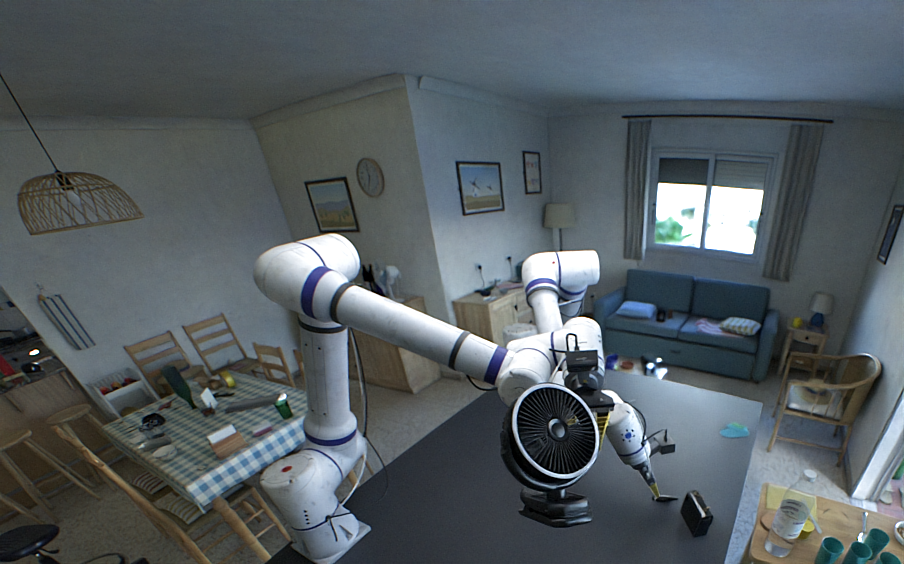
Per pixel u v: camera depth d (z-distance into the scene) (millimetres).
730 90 2632
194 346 2946
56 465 2100
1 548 1251
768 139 3065
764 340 3484
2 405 2005
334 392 974
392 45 1685
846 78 2046
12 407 2056
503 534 1201
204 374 2855
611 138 3548
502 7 1383
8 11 831
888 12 1219
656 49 1885
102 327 2337
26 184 1009
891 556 1103
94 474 2435
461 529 1212
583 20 1533
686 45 1803
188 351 2935
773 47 1725
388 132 2451
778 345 4248
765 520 1327
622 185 3812
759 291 3747
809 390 2724
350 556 1109
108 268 2268
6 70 1142
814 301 3582
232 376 2294
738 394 3642
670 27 1587
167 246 2562
